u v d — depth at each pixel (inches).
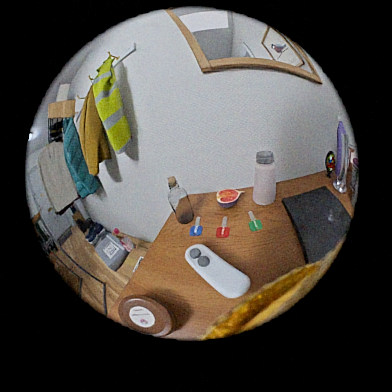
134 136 12.76
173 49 6.64
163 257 5.46
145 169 14.26
